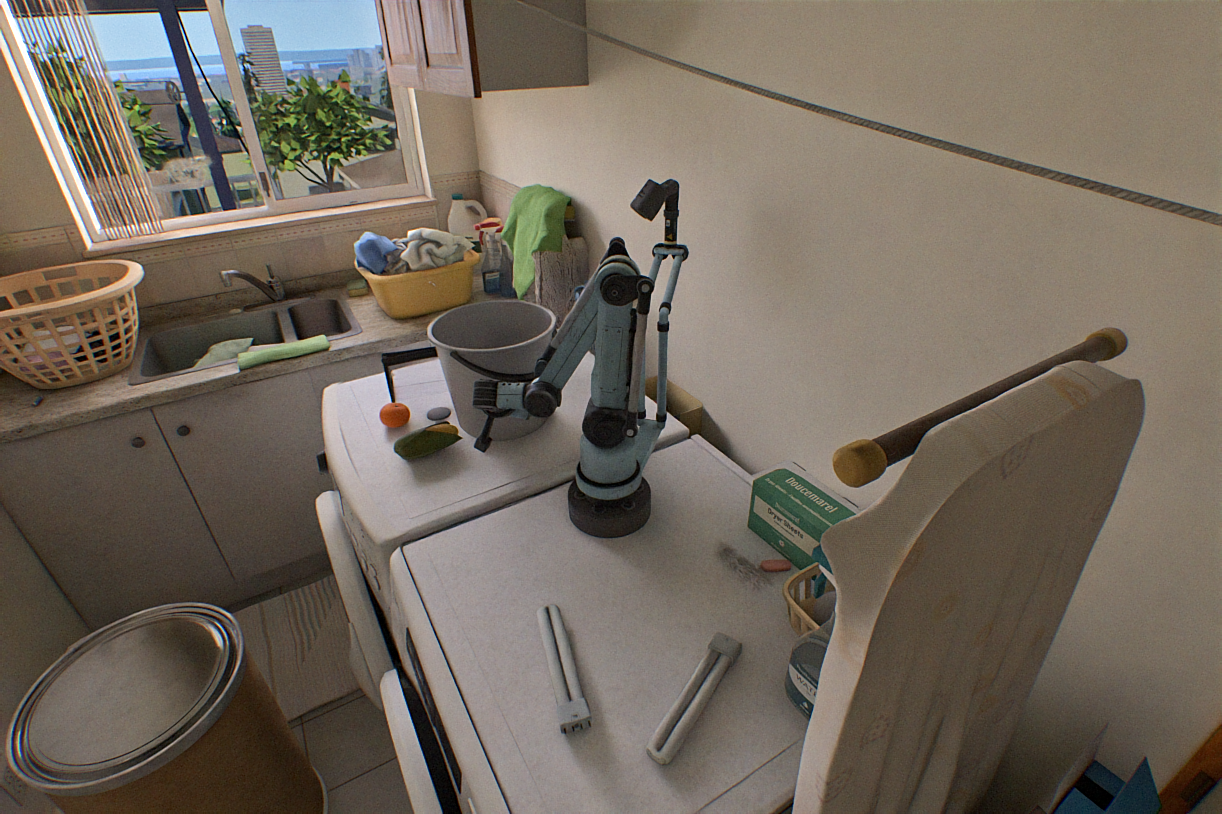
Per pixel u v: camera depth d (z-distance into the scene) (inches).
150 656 49.32
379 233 94.80
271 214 89.35
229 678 47.92
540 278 72.38
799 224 43.90
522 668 34.43
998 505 20.59
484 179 97.30
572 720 30.75
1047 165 29.05
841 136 38.71
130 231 81.31
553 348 41.08
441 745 33.87
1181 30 23.36
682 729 30.44
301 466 80.54
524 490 48.09
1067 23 26.61
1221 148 23.38
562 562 41.45
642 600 38.51
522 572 40.72
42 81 67.34
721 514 45.34
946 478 18.39
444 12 58.49
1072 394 21.10
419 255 80.69
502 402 40.83
